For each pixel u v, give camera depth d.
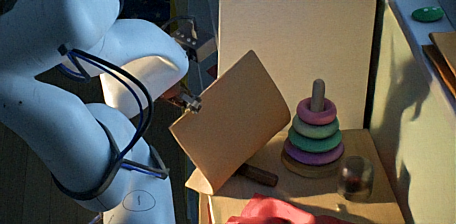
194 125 1.927
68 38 1.279
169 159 3.526
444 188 1.746
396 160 2.034
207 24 2.844
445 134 1.729
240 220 1.884
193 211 3.187
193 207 3.203
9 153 3.557
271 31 2.082
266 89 1.980
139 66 1.621
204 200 2.219
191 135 1.928
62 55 1.272
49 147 1.309
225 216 1.933
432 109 1.793
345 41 2.105
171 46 1.595
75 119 1.309
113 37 1.522
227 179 1.961
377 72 2.152
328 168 2.026
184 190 3.387
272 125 1.995
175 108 3.782
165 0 4.365
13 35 1.293
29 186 3.407
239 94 1.953
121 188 1.363
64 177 1.341
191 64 2.976
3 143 3.606
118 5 1.416
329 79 2.149
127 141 1.410
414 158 1.912
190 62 2.972
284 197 1.979
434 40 1.578
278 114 1.999
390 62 2.049
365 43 2.111
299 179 2.025
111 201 1.362
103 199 1.357
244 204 1.961
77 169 1.329
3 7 4.311
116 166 1.343
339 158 2.052
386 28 2.069
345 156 2.086
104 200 1.358
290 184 2.012
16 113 1.288
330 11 2.067
